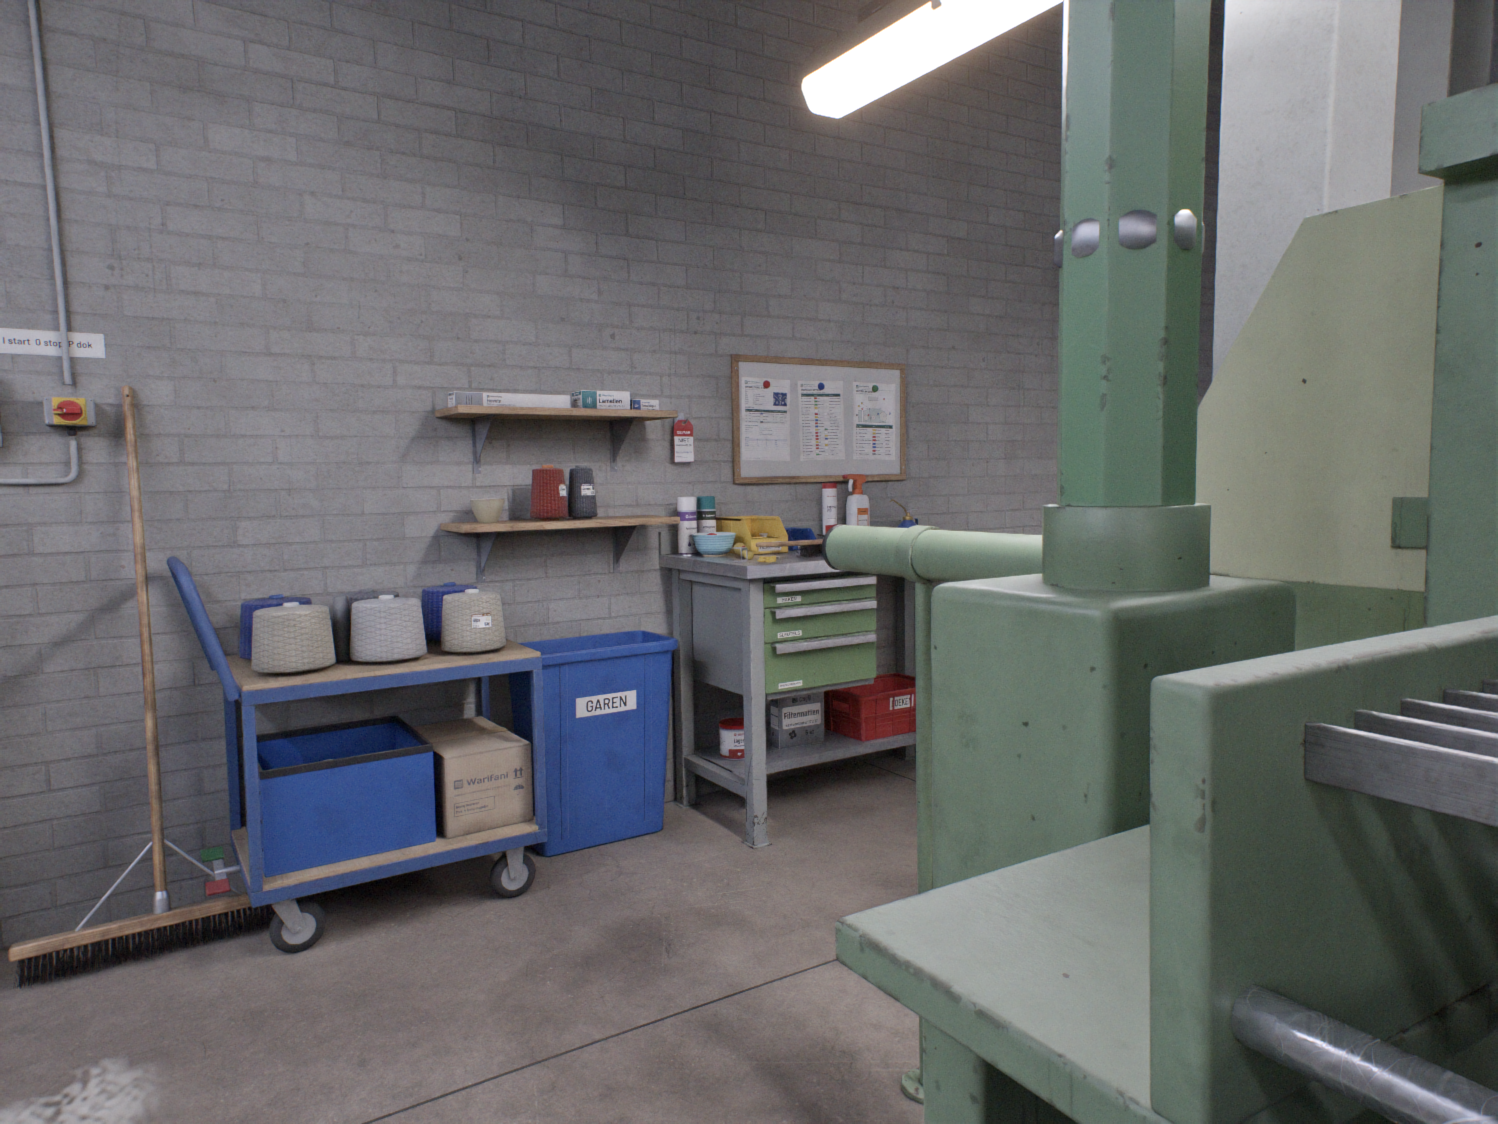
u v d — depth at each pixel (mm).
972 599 758
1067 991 385
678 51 3412
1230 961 300
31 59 2505
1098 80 714
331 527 2914
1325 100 1539
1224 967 299
